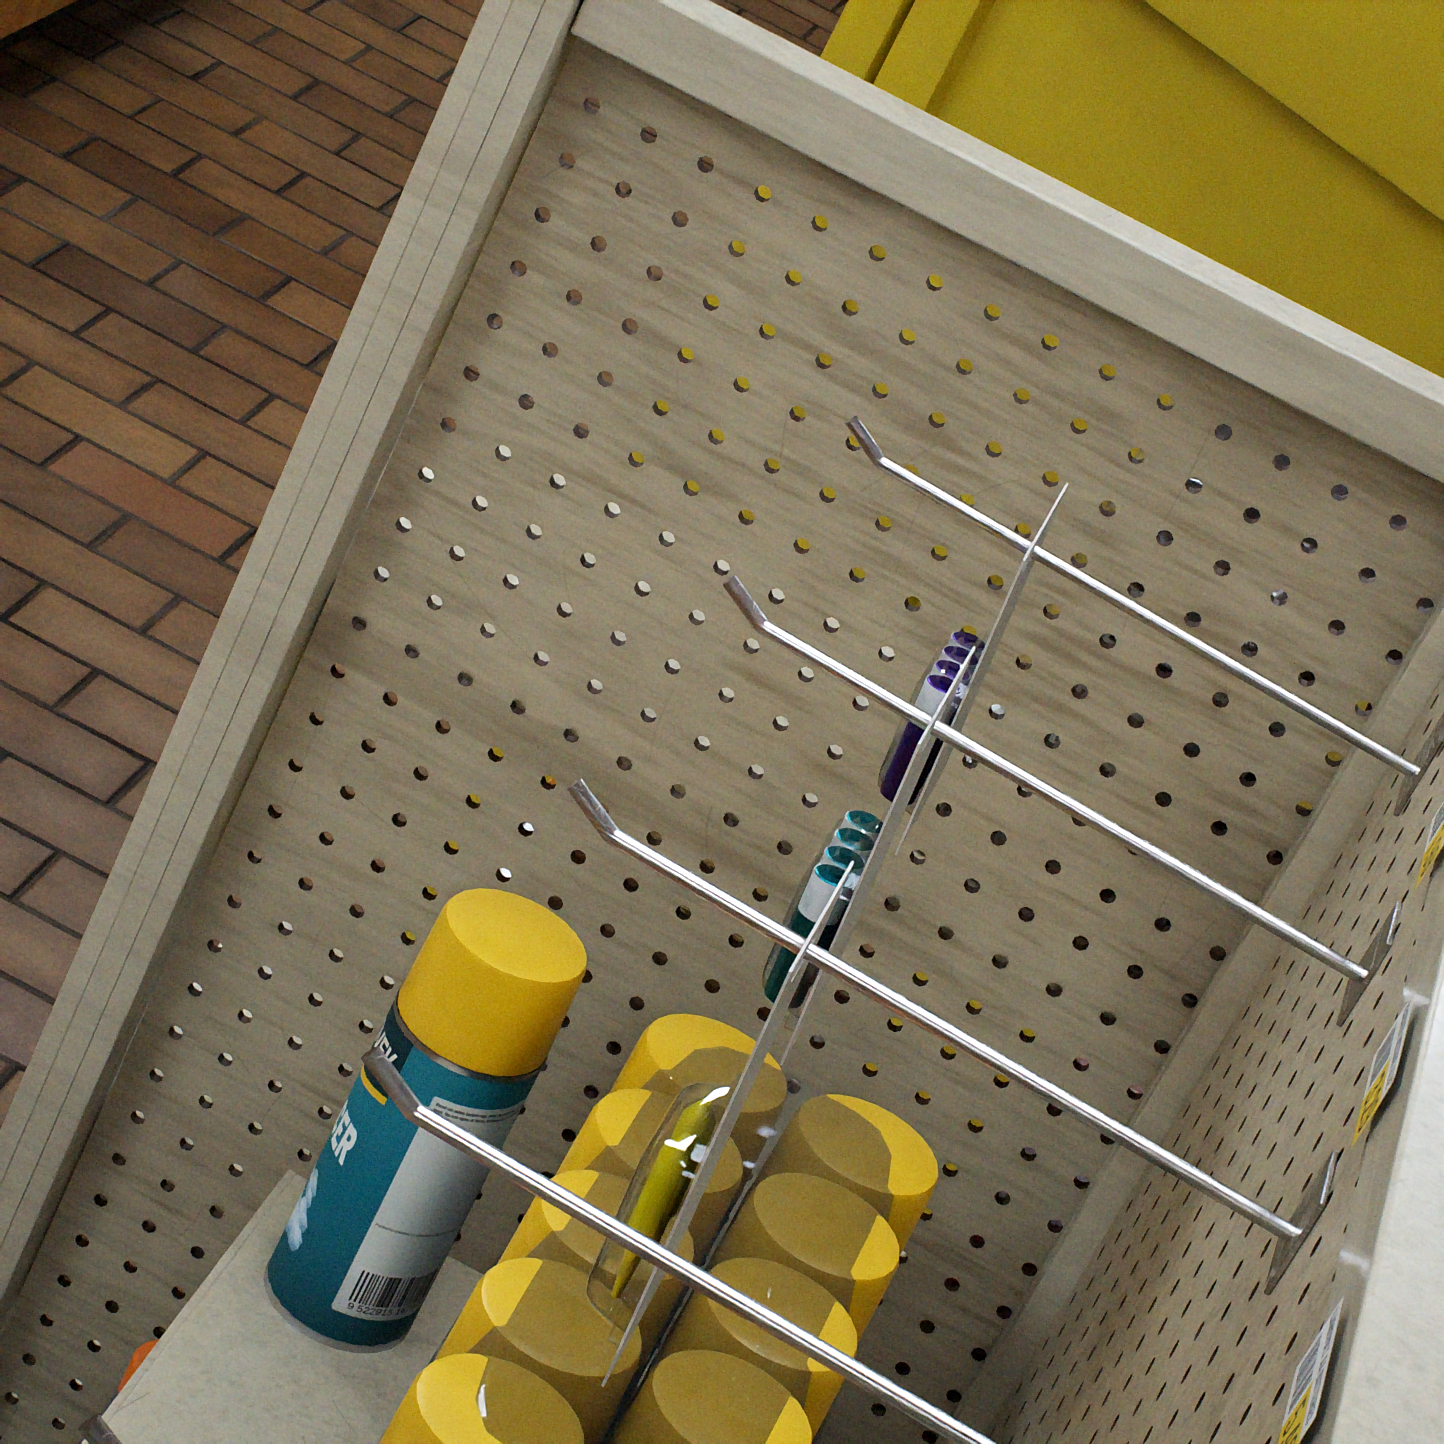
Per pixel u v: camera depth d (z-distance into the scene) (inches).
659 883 66.62
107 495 156.64
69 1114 69.99
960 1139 66.99
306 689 66.95
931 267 61.33
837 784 65.07
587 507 64.35
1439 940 44.16
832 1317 56.74
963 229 60.14
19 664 143.23
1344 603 61.66
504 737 66.33
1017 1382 65.22
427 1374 51.91
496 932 61.96
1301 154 99.42
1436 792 52.26
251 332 174.65
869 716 64.47
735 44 59.96
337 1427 62.99
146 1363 62.40
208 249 180.14
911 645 63.80
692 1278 37.57
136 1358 67.69
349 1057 69.50
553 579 64.99
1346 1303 37.47
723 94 60.31
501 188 62.22
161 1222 71.86
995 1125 66.71
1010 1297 67.90
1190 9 100.35
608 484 64.10
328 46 207.75
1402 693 59.25
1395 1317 36.59
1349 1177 42.00
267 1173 70.87
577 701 65.72
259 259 181.52
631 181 62.05
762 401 62.88
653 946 67.10
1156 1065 65.51
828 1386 55.91
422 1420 51.18
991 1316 68.14
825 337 62.20
